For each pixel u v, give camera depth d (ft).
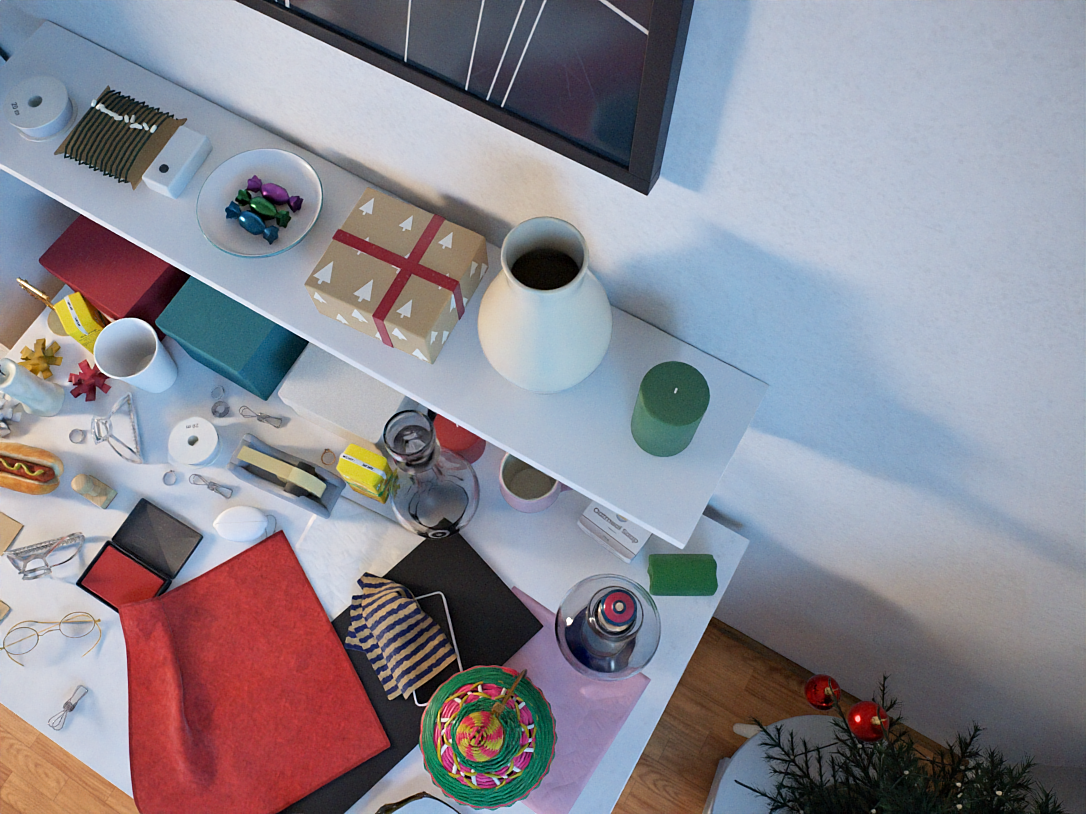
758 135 1.866
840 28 1.528
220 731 3.756
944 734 5.553
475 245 2.753
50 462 4.051
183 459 4.115
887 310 2.145
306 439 4.225
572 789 3.685
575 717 3.782
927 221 1.816
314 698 3.801
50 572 3.909
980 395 2.239
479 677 3.351
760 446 3.246
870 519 3.281
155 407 4.291
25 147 3.142
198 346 3.948
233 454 4.017
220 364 3.972
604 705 3.797
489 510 4.096
